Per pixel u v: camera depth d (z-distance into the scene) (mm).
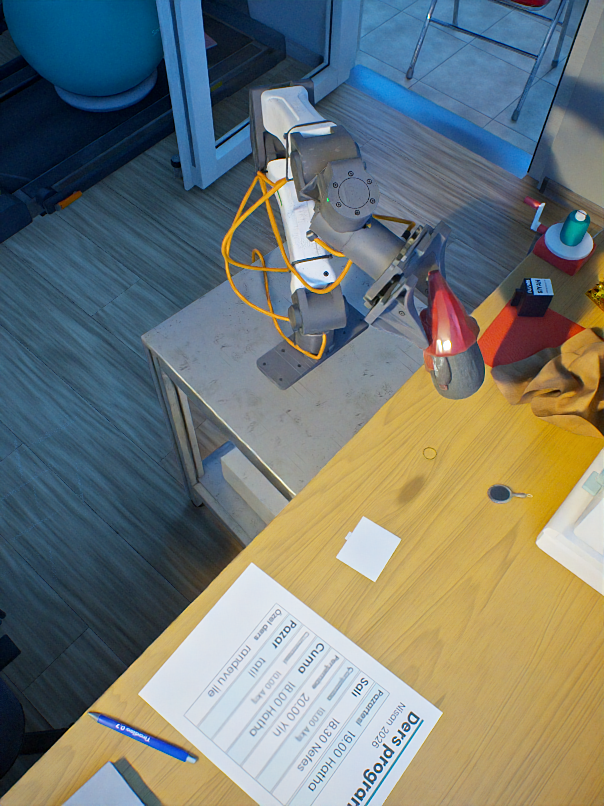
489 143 2477
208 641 886
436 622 902
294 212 1061
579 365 1060
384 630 897
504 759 821
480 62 2729
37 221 2264
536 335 1135
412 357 1188
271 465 1083
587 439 1041
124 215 2281
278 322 1221
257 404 1137
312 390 1152
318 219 840
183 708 845
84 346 2017
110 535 1732
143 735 822
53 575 1678
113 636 1609
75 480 1805
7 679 1556
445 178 2390
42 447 1851
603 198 2226
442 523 971
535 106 2597
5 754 1071
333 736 831
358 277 1275
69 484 1799
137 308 2089
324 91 2527
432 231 858
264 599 914
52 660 1579
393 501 987
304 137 877
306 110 928
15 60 2544
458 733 836
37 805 790
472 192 2357
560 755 824
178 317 1224
